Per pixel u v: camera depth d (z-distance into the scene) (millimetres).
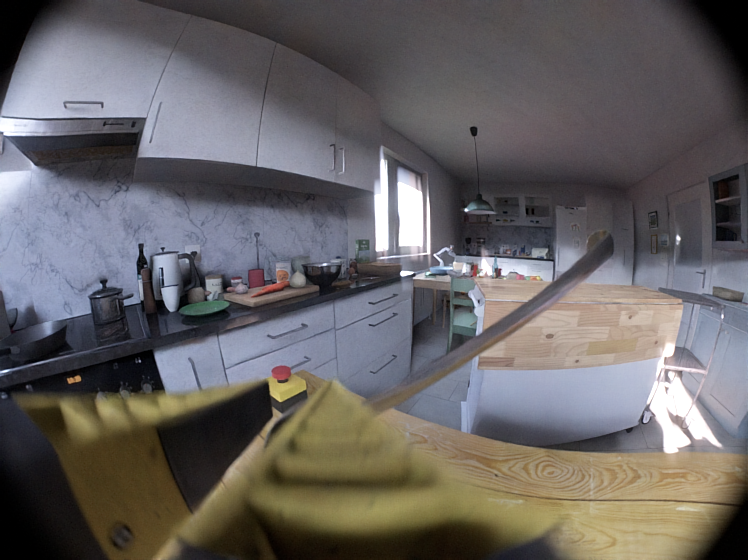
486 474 264
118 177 616
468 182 4898
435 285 2489
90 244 547
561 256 3513
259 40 741
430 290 3431
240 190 1220
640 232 2414
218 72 655
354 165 1510
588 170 2683
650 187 1796
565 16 399
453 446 338
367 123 1574
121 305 579
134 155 638
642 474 113
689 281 1030
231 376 698
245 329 745
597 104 1065
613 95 822
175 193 906
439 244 3968
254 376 774
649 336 647
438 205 3839
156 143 554
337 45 1082
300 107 1083
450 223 4429
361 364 1318
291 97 1020
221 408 52
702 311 641
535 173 3567
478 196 2413
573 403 869
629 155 1592
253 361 772
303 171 1180
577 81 925
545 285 1091
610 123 1223
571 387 868
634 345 690
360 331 1287
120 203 659
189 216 994
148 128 502
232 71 708
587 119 1378
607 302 770
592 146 1874
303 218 1638
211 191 1074
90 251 551
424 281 2499
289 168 1105
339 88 1290
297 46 1036
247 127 869
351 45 1092
